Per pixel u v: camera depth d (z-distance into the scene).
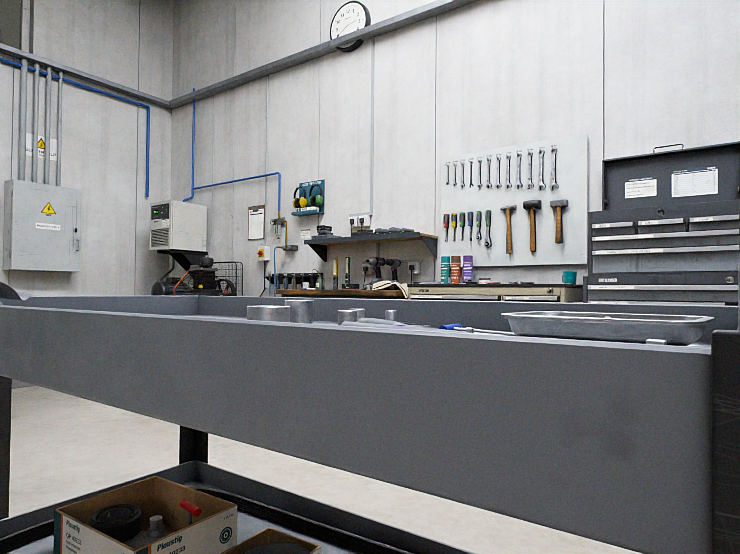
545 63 3.234
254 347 0.176
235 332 0.182
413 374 0.138
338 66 4.257
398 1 3.912
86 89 4.936
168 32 5.664
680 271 2.410
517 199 3.293
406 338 0.139
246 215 4.907
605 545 1.759
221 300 0.932
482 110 3.482
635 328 0.389
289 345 0.166
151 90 5.494
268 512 0.802
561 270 3.149
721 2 2.691
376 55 4.025
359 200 4.095
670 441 0.102
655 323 0.375
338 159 4.235
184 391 0.199
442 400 0.132
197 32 5.439
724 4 2.683
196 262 5.144
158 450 2.757
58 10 4.732
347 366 0.151
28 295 0.621
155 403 0.211
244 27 4.983
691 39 2.768
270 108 4.738
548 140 3.183
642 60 2.907
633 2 2.941
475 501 0.126
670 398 0.102
